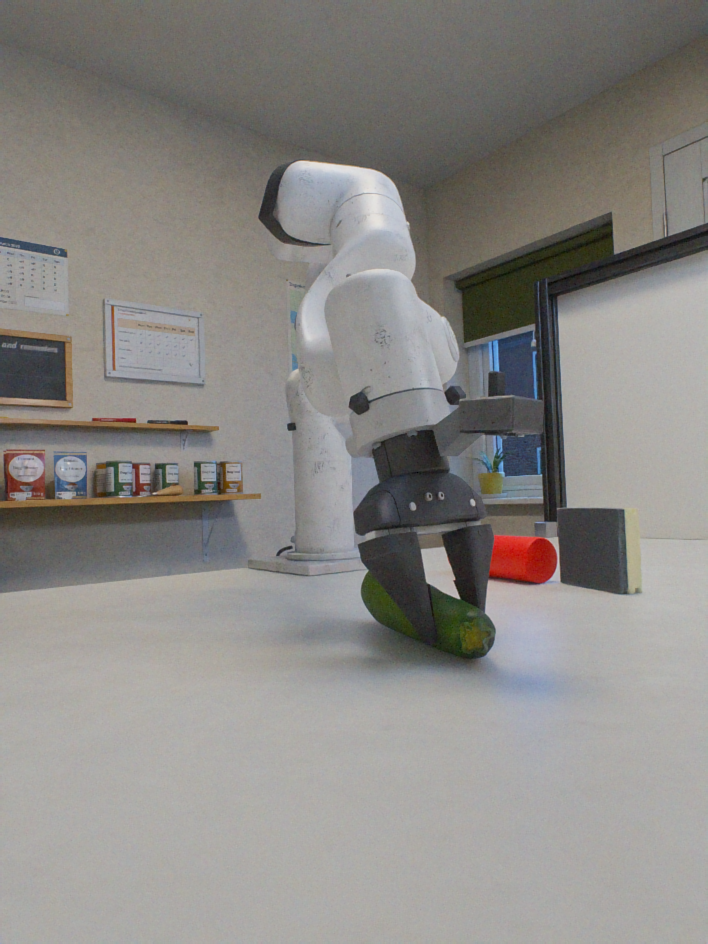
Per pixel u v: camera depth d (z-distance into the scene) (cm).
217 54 206.0
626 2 190.1
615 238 228.8
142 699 38.8
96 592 87.2
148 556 217.1
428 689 38.7
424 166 281.2
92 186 211.9
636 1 189.9
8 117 197.8
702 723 31.7
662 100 215.3
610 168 230.0
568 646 48.0
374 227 65.9
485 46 206.8
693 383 135.7
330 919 18.0
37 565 196.7
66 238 206.2
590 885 19.1
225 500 215.6
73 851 22.0
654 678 39.3
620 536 70.1
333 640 52.9
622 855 20.6
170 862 21.1
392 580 44.0
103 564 208.3
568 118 243.1
